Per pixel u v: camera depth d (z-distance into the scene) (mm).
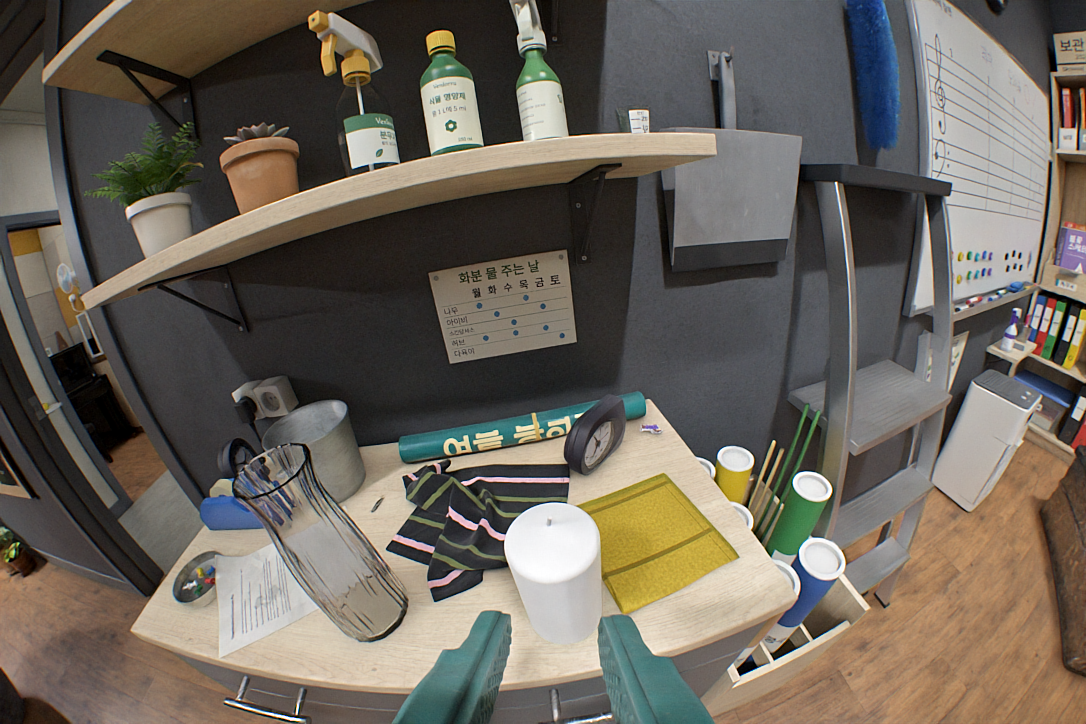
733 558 270
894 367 588
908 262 552
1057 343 616
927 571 600
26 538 681
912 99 397
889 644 487
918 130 425
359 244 447
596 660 216
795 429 692
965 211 492
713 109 415
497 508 391
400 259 463
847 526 498
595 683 259
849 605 376
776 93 405
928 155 429
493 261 476
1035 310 690
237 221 241
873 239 521
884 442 802
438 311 495
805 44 366
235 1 208
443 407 562
